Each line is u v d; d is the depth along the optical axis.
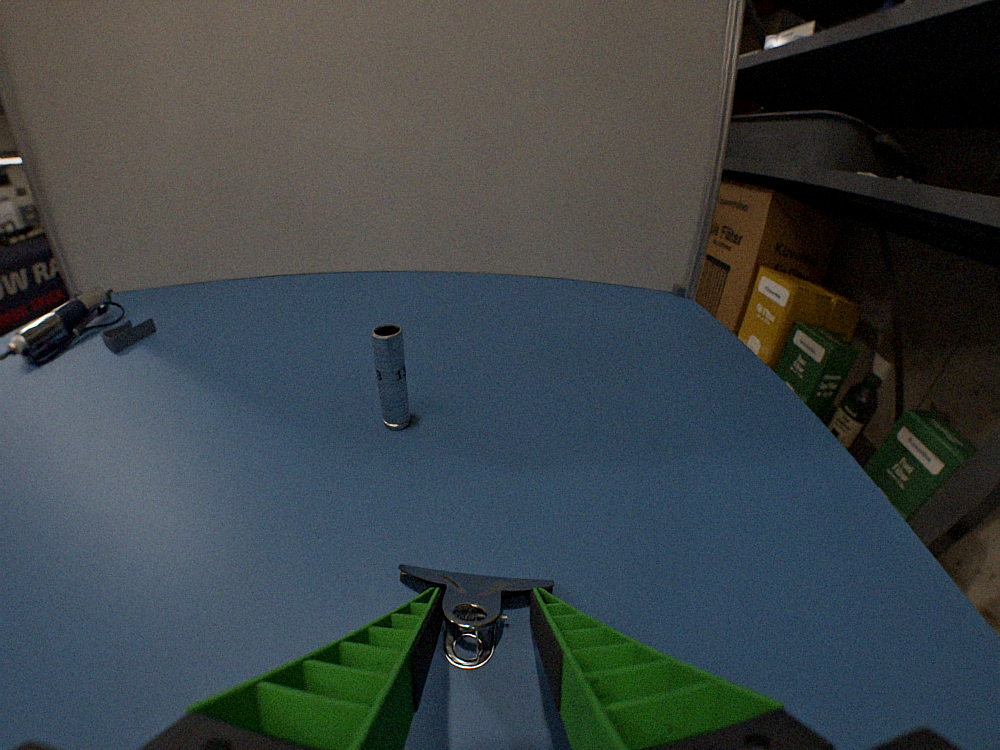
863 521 0.178
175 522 0.152
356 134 0.427
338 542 0.169
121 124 0.330
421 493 0.205
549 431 0.260
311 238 0.514
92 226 0.419
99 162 0.355
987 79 0.168
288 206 0.478
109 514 0.139
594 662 0.076
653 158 0.458
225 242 0.496
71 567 0.104
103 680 0.071
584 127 0.436
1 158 1.976
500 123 0.433
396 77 0.382
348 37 0.336
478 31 0.348
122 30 0.242
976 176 0.266
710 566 0.166
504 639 0.135
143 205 0.424
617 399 0.299
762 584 0.151
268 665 0.105
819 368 0.469
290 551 0.158
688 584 0.157
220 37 0.295
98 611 0.093
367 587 0.150
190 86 0.328
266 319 0.391
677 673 0.060
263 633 0.117
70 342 0.304
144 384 0.257
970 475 0.177
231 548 0.150
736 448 0.252
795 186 0.571
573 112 0.423
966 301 0.325
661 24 0.330
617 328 0.425
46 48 0.212
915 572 0.133
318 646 0.119
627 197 0.497
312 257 0.532
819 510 0.192
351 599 0.143
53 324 0.286
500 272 0.567
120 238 0.448
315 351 0.332
